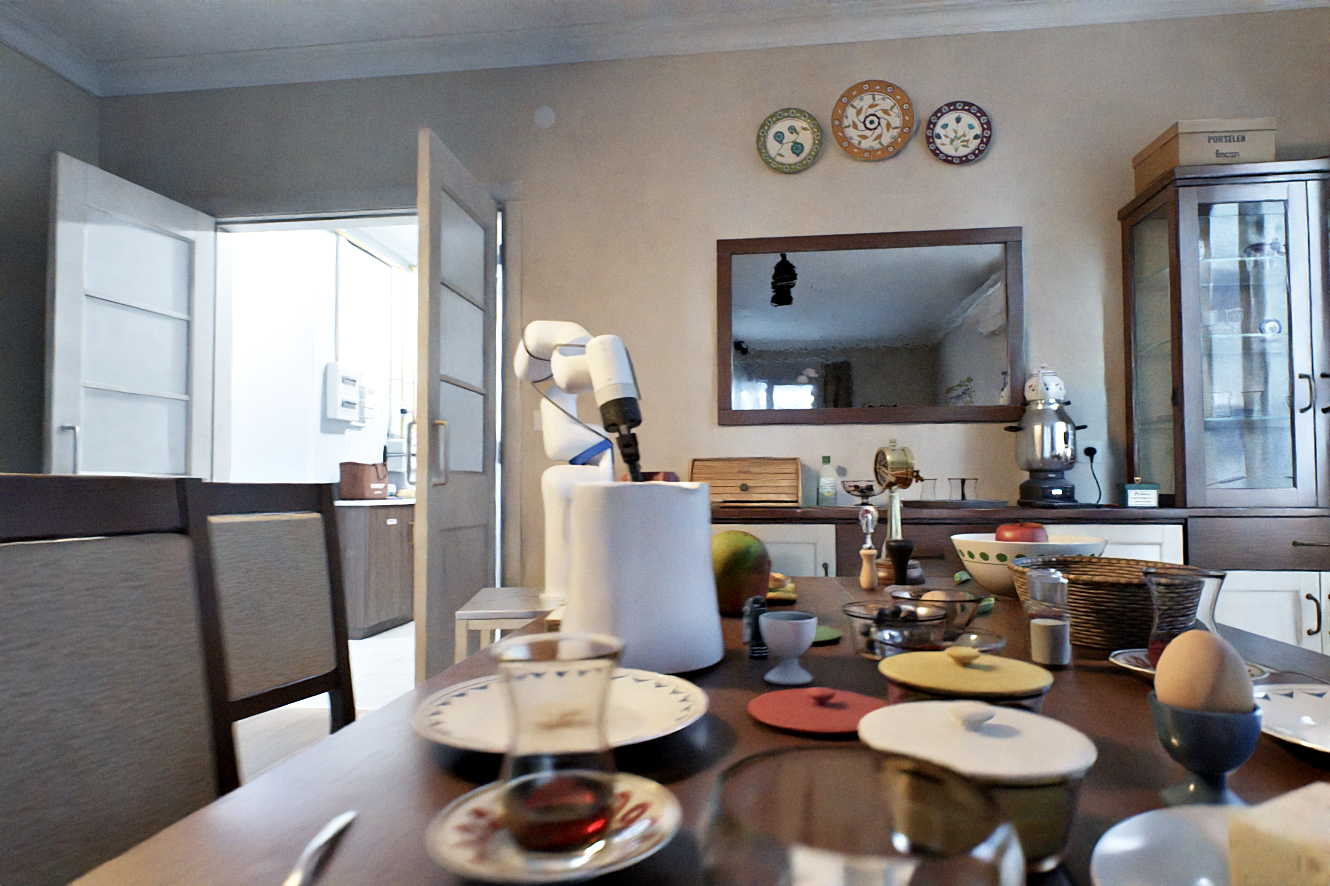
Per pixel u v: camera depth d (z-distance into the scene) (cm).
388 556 486.5
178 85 329.4
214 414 328.3
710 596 71.1
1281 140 276.0
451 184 262.2
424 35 305.0
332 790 42.1
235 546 120.2
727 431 296.7
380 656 416.8
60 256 260.6
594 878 32.5
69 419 262.9
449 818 34.7
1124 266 276.9
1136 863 30.2
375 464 476.9
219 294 331.9
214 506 119.0
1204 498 237.0
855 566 243.2
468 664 72.3
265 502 127.8
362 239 516.3
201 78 327.6
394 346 559.7
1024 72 287.8
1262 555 234.4
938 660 51.2
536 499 305.1
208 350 320.7
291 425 458.9
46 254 309.8
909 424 288.5
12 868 52.0
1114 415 279.7
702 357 298.9
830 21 292.8
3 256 292.2
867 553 122.9
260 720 301.7
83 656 59.6
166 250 303.3
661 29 298.7
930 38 292.5
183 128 329.9
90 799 58.4
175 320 307.0
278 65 321.1
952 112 288.5
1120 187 282.2
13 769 53.0
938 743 34.6
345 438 493.3
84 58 318.2
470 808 35.9
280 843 35.8
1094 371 281.1
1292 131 275.7
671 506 68.2
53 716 56.5
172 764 66.7
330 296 477.6
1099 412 280.4
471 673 68.8
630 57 306.3
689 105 303.1
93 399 273.1
